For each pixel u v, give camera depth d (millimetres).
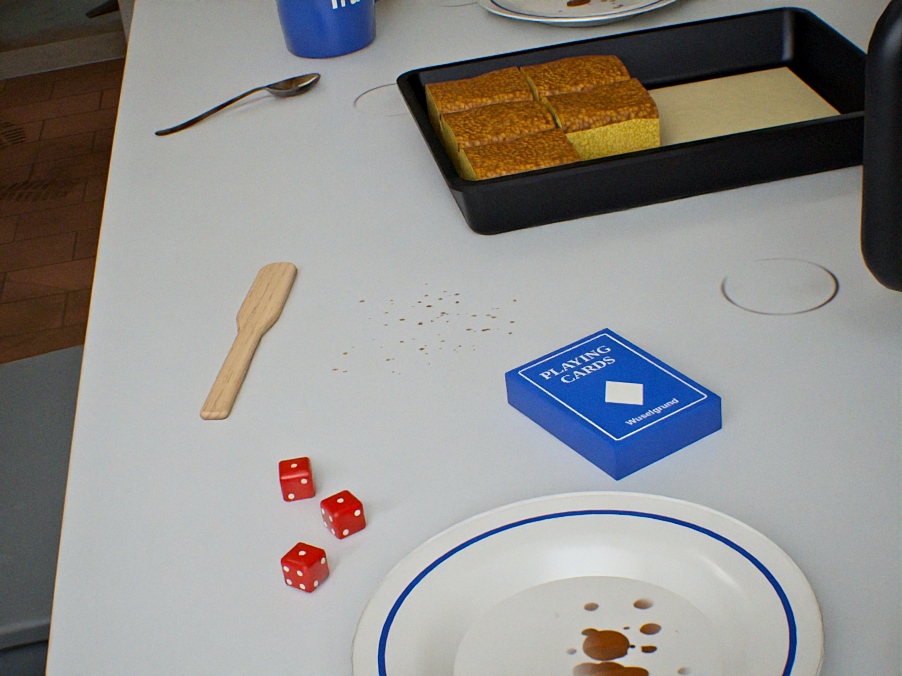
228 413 837
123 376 888
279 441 812
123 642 688
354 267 968
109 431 839
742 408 789
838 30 1225
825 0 1288
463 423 807
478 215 970
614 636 647
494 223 974
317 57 1292
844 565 675
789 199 980
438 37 1308
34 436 1366
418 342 882
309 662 664
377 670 627
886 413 769
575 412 769
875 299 864
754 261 917
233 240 1021
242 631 686
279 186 1085
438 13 1361
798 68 1158
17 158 3154
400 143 1124
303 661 665
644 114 1035
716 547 669
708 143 965
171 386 872
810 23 1133
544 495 746
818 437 759
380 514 748
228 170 1120
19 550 1223
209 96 1253
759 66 1167
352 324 908
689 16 1286
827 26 1118
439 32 1318
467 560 683
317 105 1207
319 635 678
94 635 694
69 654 684
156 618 700
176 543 747
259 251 1003
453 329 890
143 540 752
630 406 768
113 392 874
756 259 919
